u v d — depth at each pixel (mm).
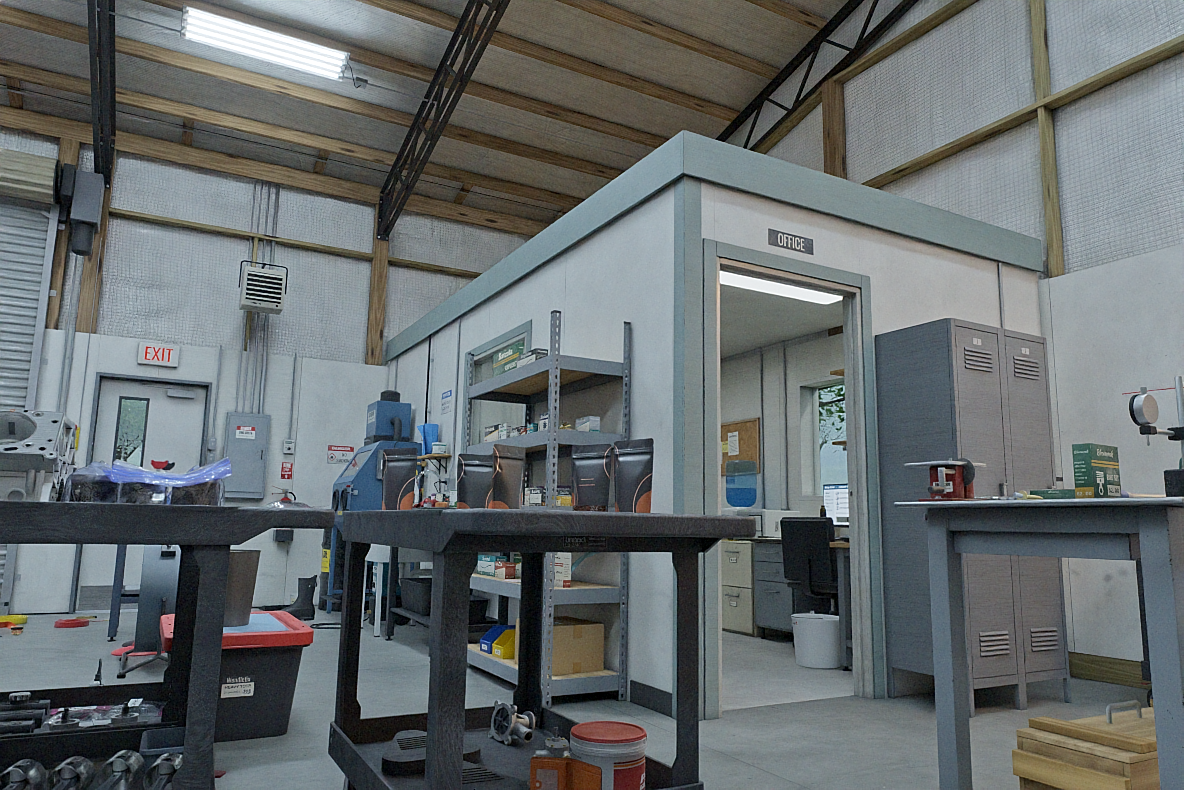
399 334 7865
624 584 3846
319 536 7715
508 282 5470
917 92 6146
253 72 6925
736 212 3877
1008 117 5318
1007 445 3924
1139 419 1443
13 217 6795
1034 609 3868
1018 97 5397
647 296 3948
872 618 3965
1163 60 4613
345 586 2323
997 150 5500
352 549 2308
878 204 4326
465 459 2515
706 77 7500
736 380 7555
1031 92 5318
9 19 6067
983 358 3920
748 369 7416
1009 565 3818
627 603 3853
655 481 3736
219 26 6228
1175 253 4351
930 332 3928
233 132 7591
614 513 1543
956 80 5838
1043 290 4988
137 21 6344
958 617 1776
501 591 4104
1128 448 4471
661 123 8068
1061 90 5013
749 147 7894
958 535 1792
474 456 2524
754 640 5860
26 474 1693
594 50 7075
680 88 7629
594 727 1988
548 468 3743
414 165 7391
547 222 9484
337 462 7882
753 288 5289
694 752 1819
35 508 1608
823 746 3041
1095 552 1532
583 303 4546
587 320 4484
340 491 6925
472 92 7221
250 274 7279
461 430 6126
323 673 4294
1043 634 3870
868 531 4036
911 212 4452
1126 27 4818
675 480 3574
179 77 6894
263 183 7999
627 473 1967
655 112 7907
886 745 3073
